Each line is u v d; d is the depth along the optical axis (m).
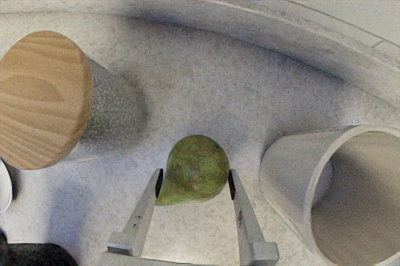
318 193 0.154
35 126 0.129
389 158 0.073
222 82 0.199
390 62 0.085
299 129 0.168
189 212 0.215
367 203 0.092
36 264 0.231
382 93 0.115
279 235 0.174
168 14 0.199
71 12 0.278
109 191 0.254
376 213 0.081
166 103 0.225
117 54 0.248
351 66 0.117
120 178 0.248
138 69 0.237
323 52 0.127
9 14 0.343
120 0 0.202
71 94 0.117
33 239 0.313
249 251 0.091
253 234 0.102
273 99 0.178
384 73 0.095
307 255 0.159
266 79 0.180
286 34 0.137
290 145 0.128
